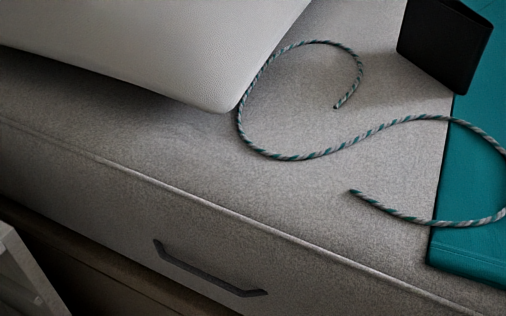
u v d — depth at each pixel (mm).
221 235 406
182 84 394
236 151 435
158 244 476
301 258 371
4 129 491
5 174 572
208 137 451
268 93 501
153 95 503
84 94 506
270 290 430
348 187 400
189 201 408
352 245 360
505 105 476
